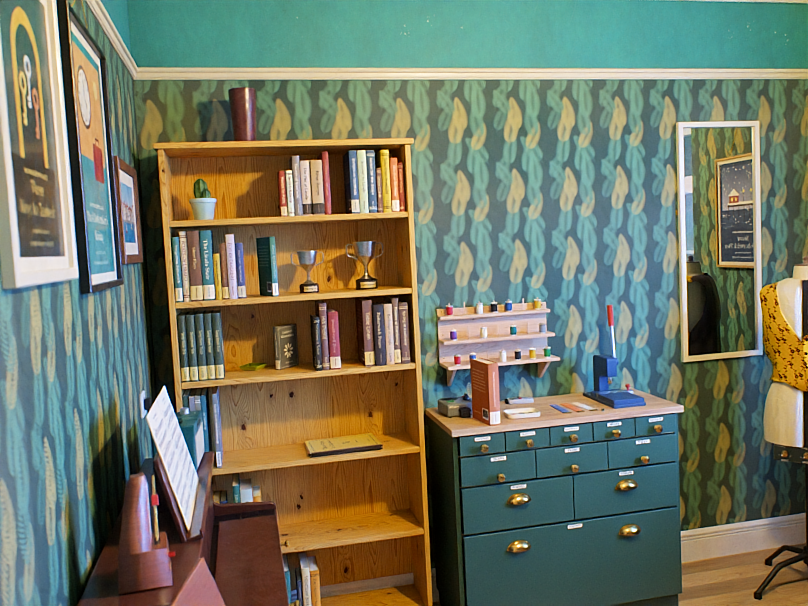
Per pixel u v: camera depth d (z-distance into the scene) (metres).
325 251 3.207
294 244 3.176
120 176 2.428
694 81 3.555
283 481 3.228
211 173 3.084
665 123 3.534
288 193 2.909
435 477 3.273
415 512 3.243
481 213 3.360
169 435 1.952
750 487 3.761
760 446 3.759
